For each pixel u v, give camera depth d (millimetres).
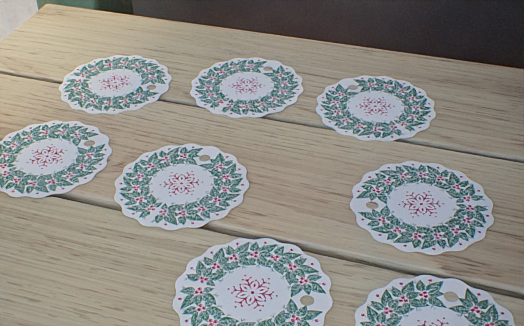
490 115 434
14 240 364
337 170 398
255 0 616
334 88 461
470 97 450
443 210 369
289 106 448
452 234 356
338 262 345
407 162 400
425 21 578
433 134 422
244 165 404
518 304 322
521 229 358
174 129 433
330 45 505
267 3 614
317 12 604
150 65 490
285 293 330
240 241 357
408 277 336
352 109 443
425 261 344
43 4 580
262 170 400
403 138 421
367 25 596
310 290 331
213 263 346
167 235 363
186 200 382
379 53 495
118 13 554
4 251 358
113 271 345
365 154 408
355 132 424
